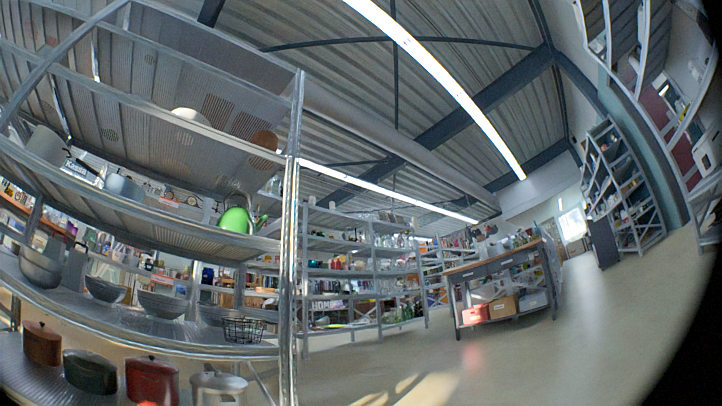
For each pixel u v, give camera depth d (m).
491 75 3.834
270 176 1.155
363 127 3.747
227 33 3.156
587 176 3.265
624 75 1.278
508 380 0.580
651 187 1.007
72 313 0.258
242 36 3.297
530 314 1.653
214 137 0.846
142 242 0.893
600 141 2.181
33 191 0.542
